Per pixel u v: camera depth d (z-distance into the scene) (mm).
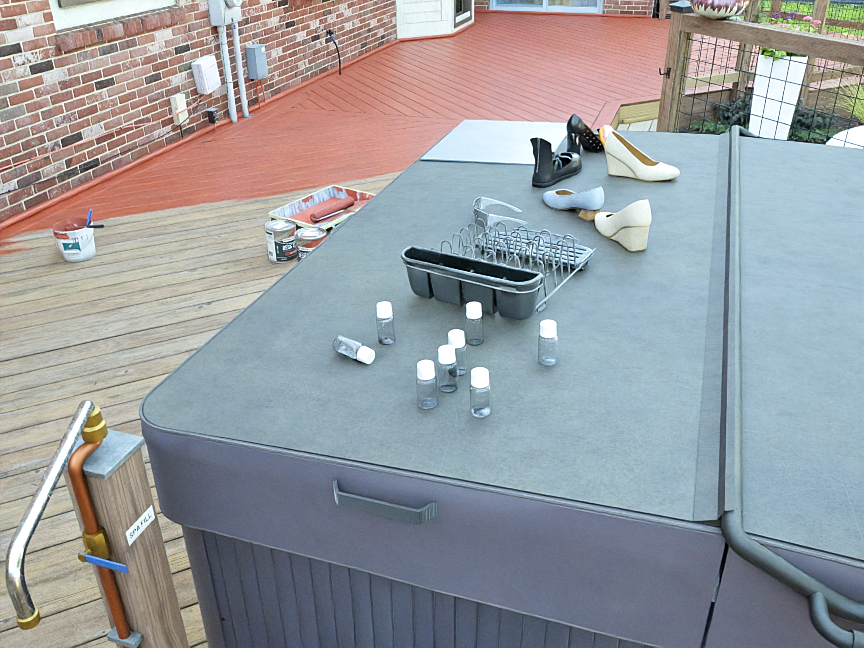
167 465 1448
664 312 1692
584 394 1430
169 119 6189
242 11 6920
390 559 1370
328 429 1374
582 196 2152
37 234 4717
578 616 1284
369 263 2003
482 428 1353
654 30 10954
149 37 5828
